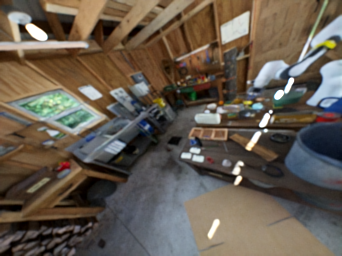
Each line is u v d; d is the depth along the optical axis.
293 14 1.524
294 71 0.536
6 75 1.101
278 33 1.716
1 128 1.085
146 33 1.782
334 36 0.452
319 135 0.457
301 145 0.378
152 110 2.218
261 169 0.584
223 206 0.952
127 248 0.943
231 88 2.251
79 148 1.493
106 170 1.742
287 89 2.217
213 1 1.634
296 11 1.495
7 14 0.593
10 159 1.133
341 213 0.638
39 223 0.921
